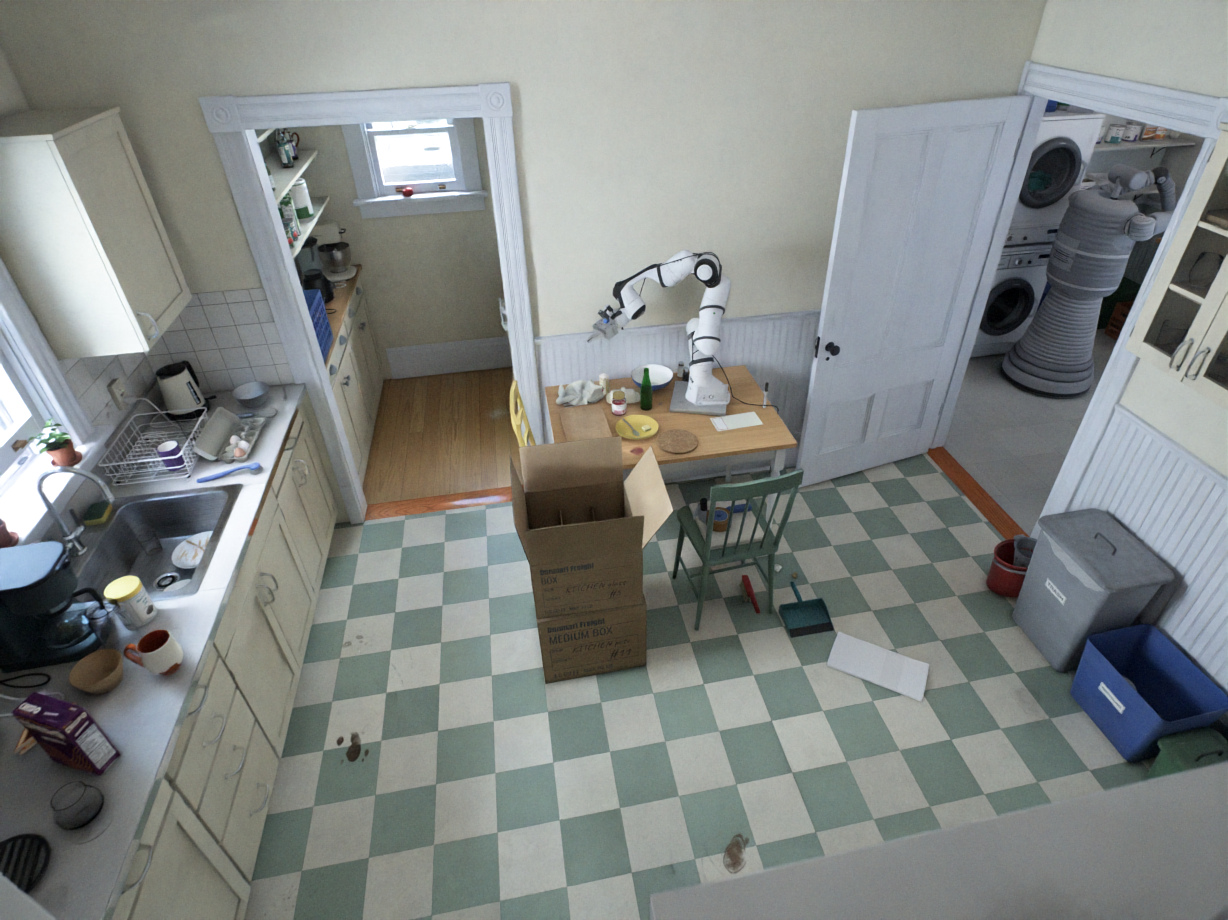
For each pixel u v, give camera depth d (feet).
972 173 10.724
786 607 10.795
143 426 9.841
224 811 6.986
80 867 5.069
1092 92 9.198
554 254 10.577
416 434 14.996
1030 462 13.872
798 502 12.970
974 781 8.534
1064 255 14.587
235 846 7.120
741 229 10.924
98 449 8.484
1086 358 15.547
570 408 11.069
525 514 9.205
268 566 8.991
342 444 11.803
